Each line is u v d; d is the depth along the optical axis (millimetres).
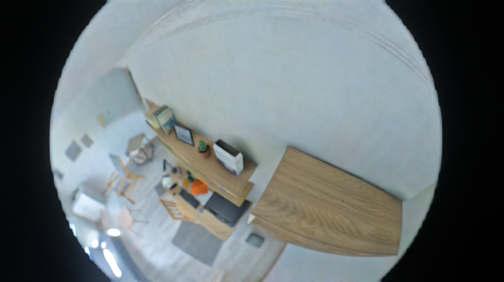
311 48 212
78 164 897
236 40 294
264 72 334
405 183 179
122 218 1163
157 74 698
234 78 408
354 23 97
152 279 679
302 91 310
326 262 481
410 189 156
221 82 453
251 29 248
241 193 940
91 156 1303
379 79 145
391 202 215
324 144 380
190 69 488
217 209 1120
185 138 823
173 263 1109
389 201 222
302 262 752
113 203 1591
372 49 115
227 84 445
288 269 834
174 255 1236
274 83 343
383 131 204
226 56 355
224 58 365
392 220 160
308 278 466
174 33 350
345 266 291
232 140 711
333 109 285
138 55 675
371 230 180
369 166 295
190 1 159
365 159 295
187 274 1007
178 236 1527
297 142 450
